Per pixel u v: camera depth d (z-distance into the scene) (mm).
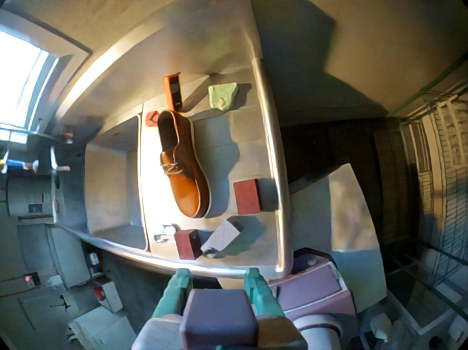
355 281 347
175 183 373
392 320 565
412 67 308
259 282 141
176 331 52
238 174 400
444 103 252
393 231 887
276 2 228
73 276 1191
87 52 241
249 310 54
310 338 152
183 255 374
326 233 395
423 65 260
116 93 416
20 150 496
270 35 339
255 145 392
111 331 1205
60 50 177
